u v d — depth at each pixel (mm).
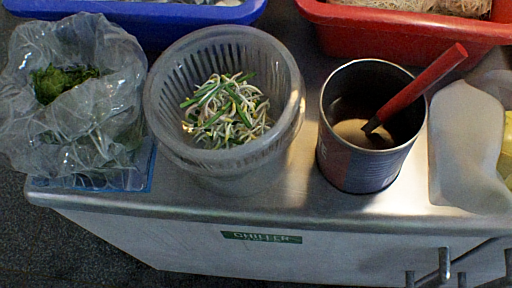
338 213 474
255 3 458
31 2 494
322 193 485
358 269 753
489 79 474
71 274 1140
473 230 460
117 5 475
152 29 528
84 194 506
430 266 690
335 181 469
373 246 578
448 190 430
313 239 566
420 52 507
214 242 641
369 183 444
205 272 957
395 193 478
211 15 455
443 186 436
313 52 571
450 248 563
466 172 407
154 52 592
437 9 513
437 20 431
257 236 576
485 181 395
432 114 464
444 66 359
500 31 421
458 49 346
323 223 477
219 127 423
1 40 1562
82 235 1189
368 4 476
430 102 525
